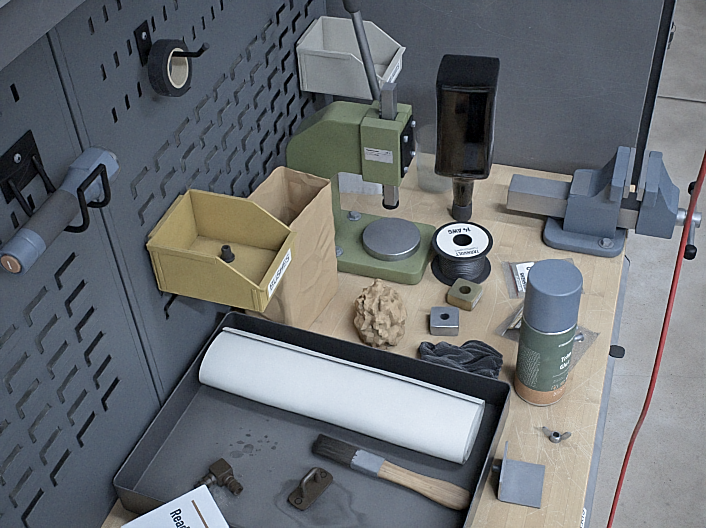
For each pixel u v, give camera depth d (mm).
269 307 1205
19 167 766
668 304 587
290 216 1265
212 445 1105
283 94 1310
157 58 907
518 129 1469
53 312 859
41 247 730
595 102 1390
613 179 1269
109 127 894
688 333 2478
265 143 1278
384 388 1089
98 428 981
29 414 851
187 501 863
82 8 815
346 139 1209
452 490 1022
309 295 1223
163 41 919
